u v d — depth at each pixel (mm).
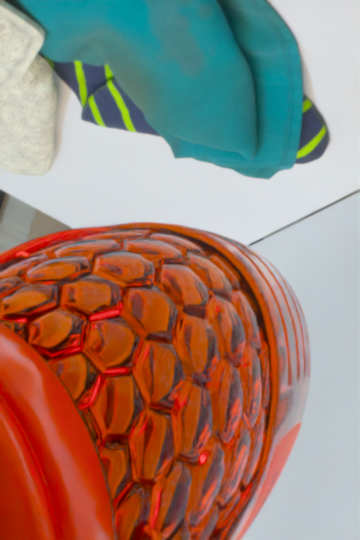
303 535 556
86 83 618
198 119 534
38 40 544
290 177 645
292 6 482
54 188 800
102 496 97
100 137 687
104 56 552
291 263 689
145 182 730
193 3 477
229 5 496
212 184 695
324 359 601
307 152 572
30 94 598
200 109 531
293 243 696
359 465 527
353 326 581
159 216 779
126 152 695
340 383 574
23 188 823
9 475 82
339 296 609
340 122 563
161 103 538
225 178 679
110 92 607
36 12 534
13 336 100
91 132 685
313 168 624
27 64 561
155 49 510
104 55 550
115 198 776
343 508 527
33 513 82
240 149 555
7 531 81
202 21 484
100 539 94
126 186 748
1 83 585
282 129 558
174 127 541
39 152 689
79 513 90
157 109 541
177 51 506
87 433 98
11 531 81
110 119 626
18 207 2298
